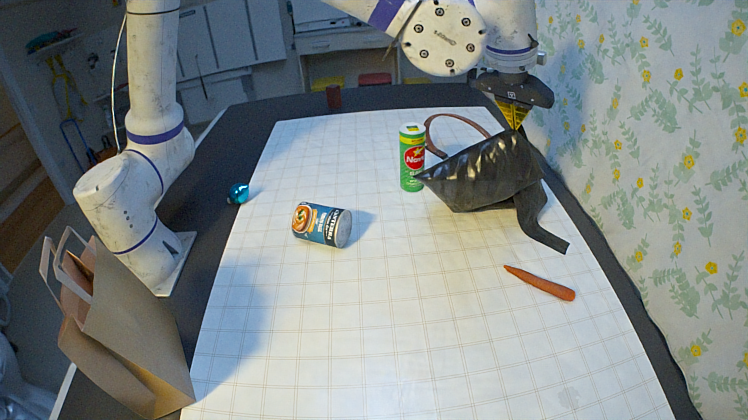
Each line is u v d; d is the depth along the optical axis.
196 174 1.061
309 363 0.535
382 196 0.885
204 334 0.579
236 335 0.580
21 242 2.019
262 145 1.173
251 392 0.489
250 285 0.677
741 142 0.282
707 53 0.307
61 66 2.079
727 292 0.318
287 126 1.280
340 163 1.027
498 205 0.794
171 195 0.974
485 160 0.668
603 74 0.612
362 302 0.633
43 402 0.873
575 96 0.763
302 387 0.499
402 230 0.781
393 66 2.939
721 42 0.273
